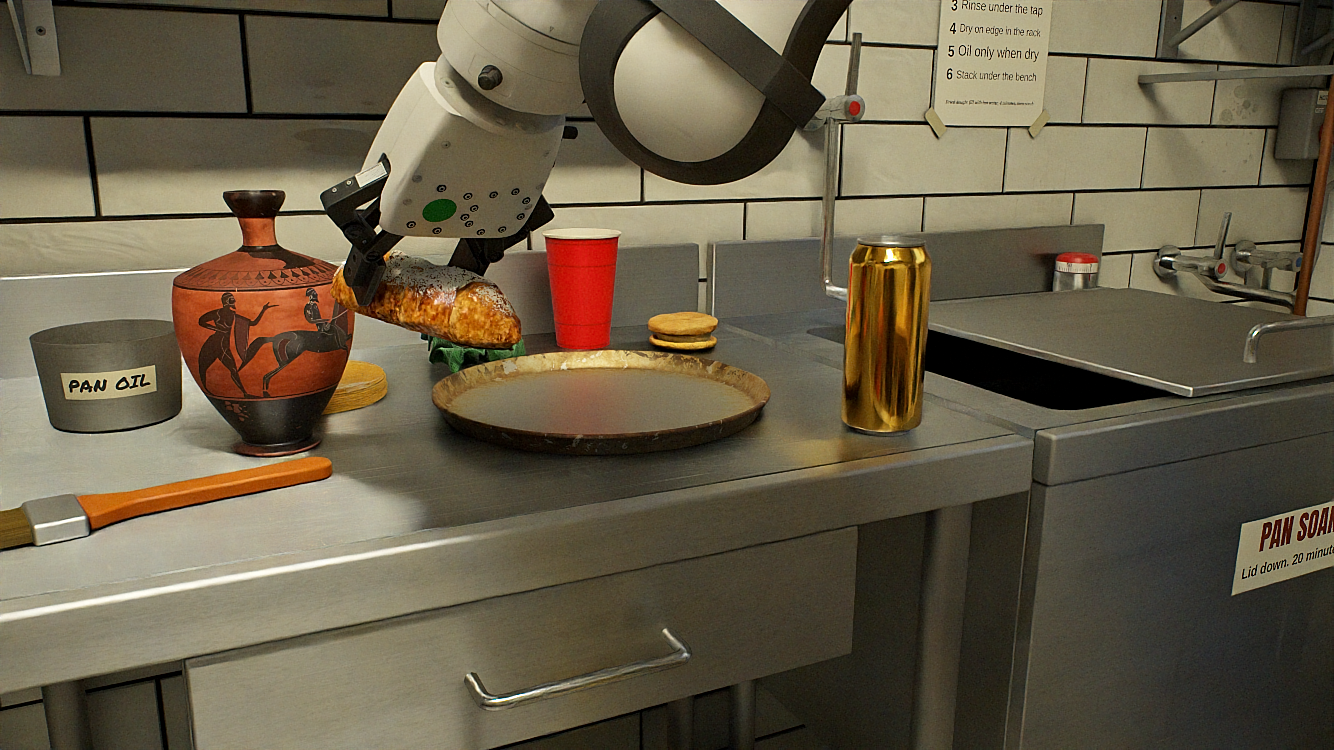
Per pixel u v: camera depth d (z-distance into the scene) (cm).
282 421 74.5
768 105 41.2
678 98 41.0
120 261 102.7
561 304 112.6
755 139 42.3
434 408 89.1
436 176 57.2
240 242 107.3
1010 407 90.6
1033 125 151.8
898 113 141.0
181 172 103.4
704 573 70.2
